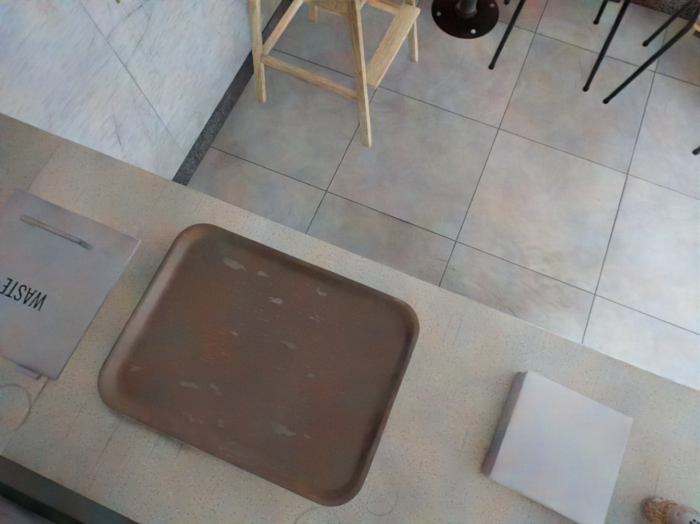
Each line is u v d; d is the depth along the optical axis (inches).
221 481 25.89
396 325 28.32
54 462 26.10
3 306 28.57
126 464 26.11
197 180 72.22
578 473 24.70
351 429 26.47
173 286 28.93
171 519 25.29
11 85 39.50
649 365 64.21
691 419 27.16
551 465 24.80
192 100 65.21
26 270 29.29
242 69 74.37
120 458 26.20
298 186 72.08
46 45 41.14
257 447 26.12
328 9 55.12
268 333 28.09
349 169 73.08
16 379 27.46
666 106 77.30
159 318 28.30
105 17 45.95
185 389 27.04
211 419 26.55
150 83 55.74
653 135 75.55
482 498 25.76
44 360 27.60
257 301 28.69
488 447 26.58
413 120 75.96
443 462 26.31
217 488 25.78
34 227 30.19
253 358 27.63
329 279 28.74
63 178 31.54
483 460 26.36
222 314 28.42
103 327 28.46
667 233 70.29
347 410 26.78
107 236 30.05
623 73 79.26
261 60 67.51
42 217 30.41
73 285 29.02
